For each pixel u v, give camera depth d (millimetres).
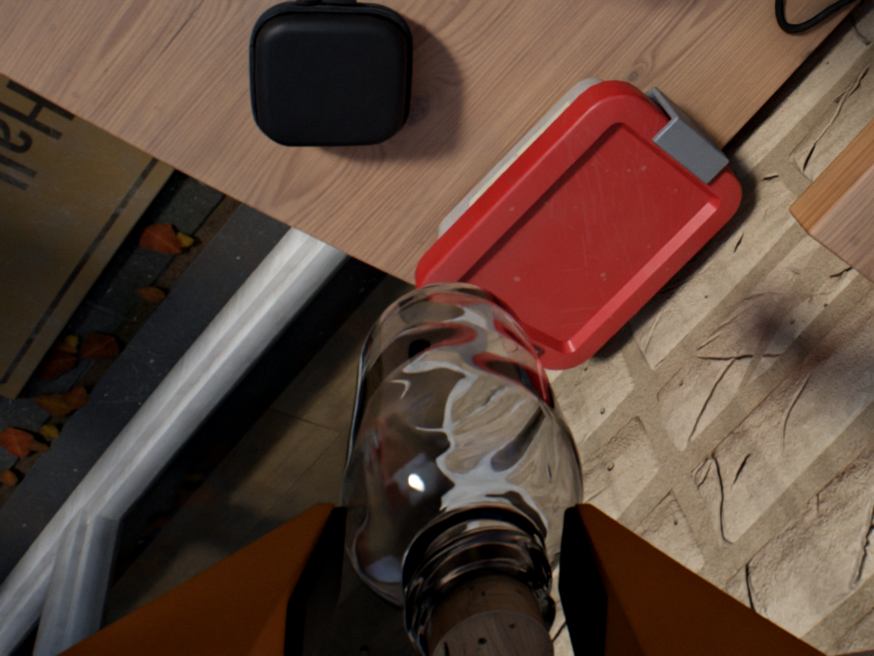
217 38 355
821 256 451
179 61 351
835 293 429
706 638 71
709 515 394
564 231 424
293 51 344
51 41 321
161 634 60
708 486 403
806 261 456
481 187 437
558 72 444
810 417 389
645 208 442
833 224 277
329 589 91
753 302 460
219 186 383
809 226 276
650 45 463
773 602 343
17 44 314
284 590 73
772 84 517
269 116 351
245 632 63
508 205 394
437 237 438
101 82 338
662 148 416
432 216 446
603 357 512
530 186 396
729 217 466
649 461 437
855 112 497
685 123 416
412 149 423
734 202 463
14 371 1149
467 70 419
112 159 1101
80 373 1223
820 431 380
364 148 411
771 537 366
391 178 425
